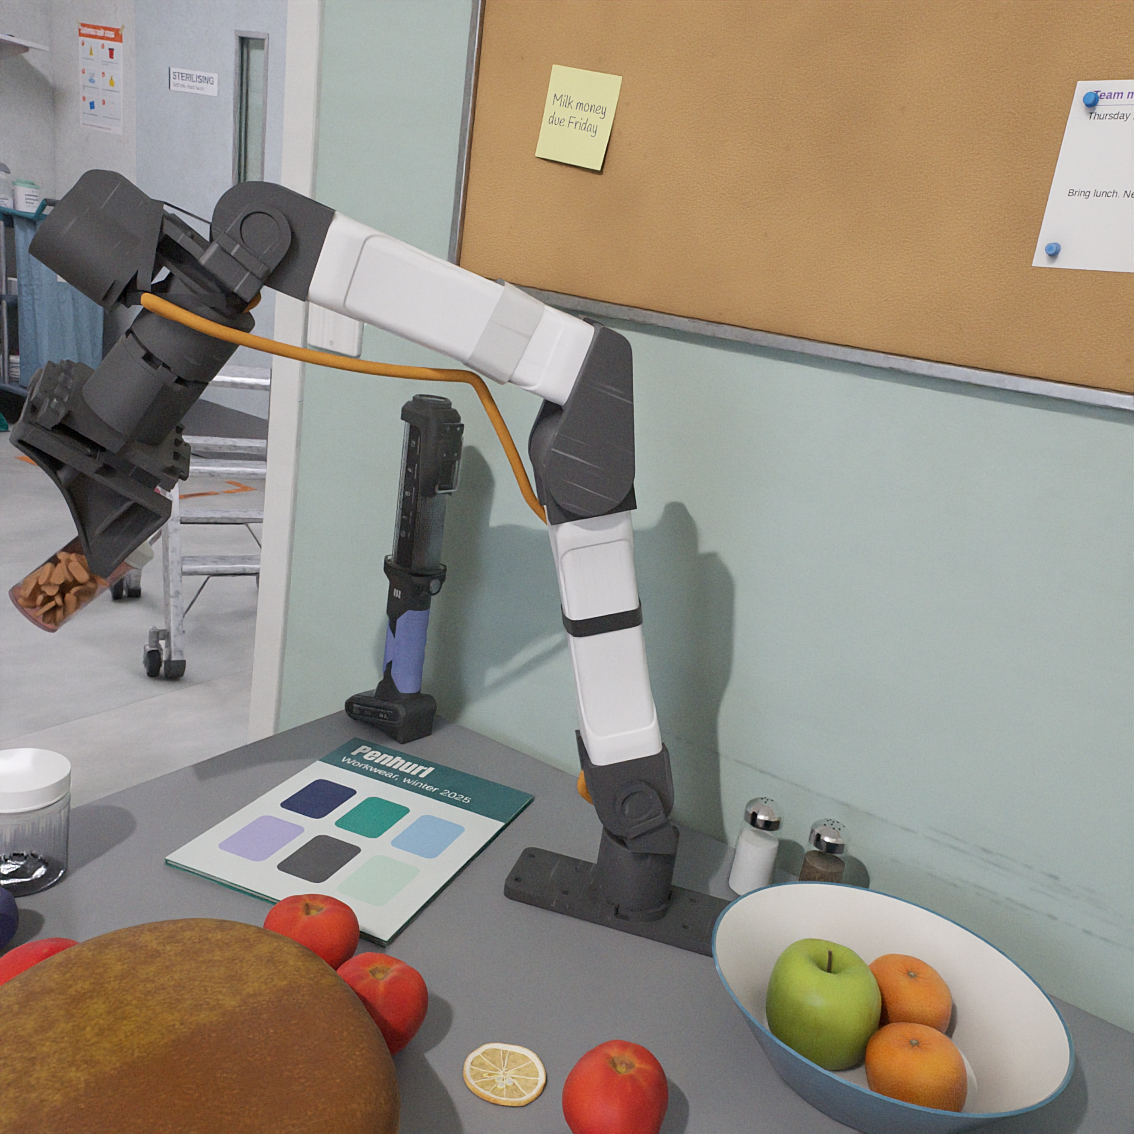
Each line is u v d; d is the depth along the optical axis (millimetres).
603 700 853
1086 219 837
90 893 866
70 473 736
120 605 3439
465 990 816
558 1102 730
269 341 730
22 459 4831
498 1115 713
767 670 1049
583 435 764
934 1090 732
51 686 2866
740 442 1025
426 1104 713
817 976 774
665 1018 820
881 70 898
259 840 950
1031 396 887
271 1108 561
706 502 1054
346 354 1260
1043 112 843
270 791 1027
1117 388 845
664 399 1060
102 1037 598
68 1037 597
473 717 1259
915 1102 735
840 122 921
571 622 833
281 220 696
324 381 1296
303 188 1251
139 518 776
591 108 1038
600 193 1048
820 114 928
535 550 1173
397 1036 719
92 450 739
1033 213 856
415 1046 757
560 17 1042
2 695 2787
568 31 1040
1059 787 926
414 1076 733
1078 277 847
